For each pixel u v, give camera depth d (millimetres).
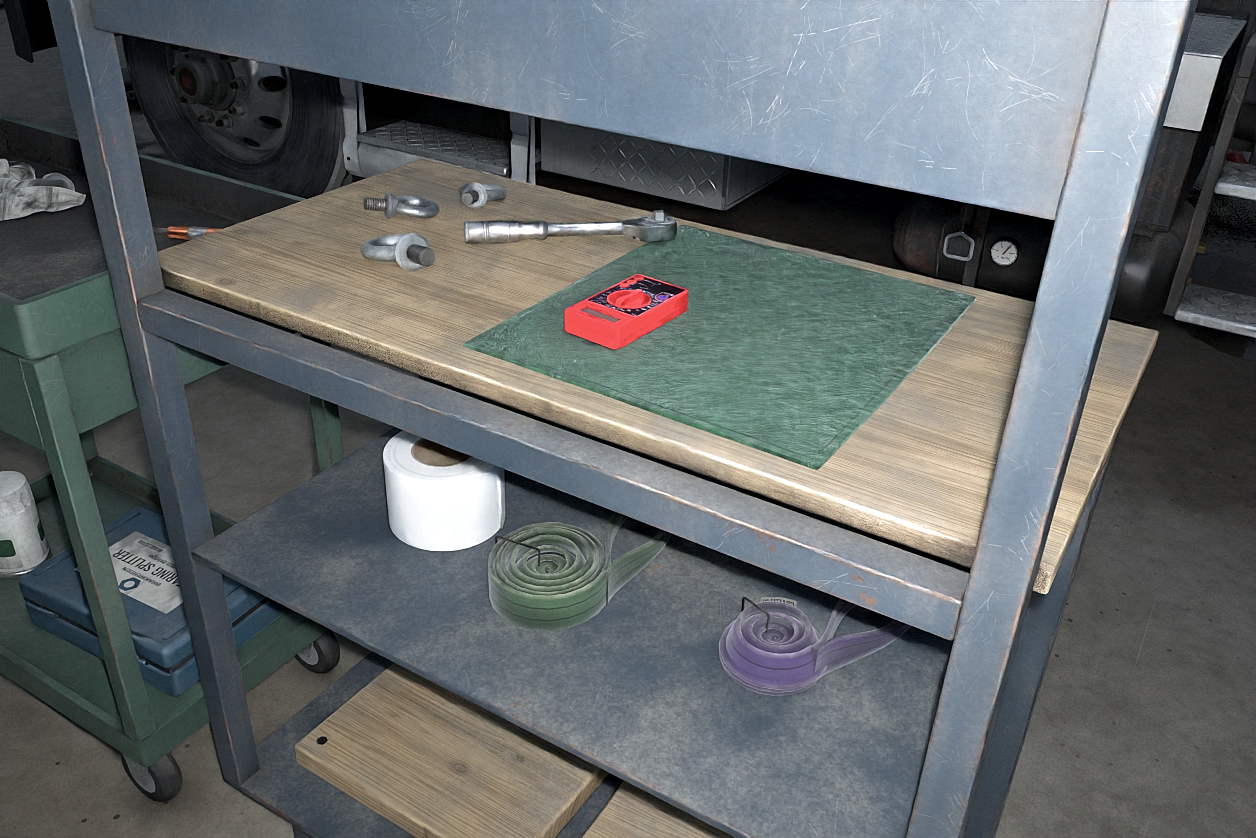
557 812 1497
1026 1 606
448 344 1061
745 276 1223
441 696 1681
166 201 1622
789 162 723
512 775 1550
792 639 1182
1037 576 781
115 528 1817
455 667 1191
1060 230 630
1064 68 610
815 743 1111
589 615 1259
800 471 879
